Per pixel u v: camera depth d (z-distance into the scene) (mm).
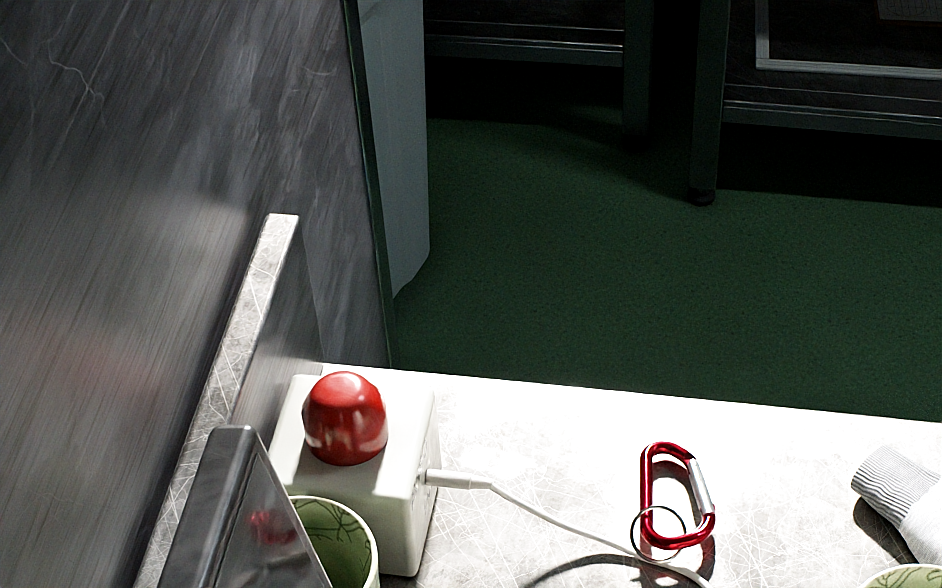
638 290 2199
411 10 1939
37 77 570
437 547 854
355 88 1065
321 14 956
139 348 708
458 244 2295
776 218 2264
